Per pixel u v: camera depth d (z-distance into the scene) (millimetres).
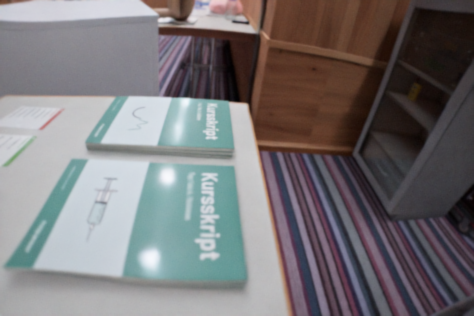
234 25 1863
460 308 422
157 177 393
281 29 1308
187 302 265
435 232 1335
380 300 972
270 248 343
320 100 1602
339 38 1351
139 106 572
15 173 375
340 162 1822
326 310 931
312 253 1167
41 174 385
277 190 1503
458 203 1358
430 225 1381
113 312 239
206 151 479
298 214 1367
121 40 778
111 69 822
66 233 282
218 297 276
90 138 450
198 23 1779
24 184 359
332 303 958
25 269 238
